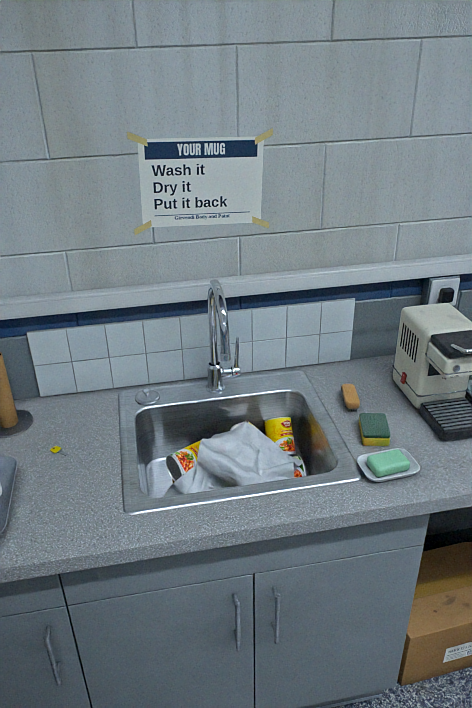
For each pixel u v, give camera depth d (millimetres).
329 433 1489
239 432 1498
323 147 1475
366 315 1739
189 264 1560
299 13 1320
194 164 1435
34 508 1289
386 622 1541
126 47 1291
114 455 1437
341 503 1281
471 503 1315
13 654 1336
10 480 1353
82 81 1305
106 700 1482
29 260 1476
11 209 1409
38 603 1272
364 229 1603
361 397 1627
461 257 1675
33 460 1428
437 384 1524
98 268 1519
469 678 1877
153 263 1540
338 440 1463
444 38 1406
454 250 1687
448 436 1440
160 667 1457
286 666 1554
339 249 1619
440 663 1848
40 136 1344
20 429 1530
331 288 1673
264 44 1340
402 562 1434
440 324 1479
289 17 1320
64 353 1607
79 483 1354
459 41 1412
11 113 1310
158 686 1493
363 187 1545
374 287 1698
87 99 1324
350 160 1504
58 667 1363
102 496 1316
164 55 1310
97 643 1371
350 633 1535
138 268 1539
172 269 1558
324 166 1502
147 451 1651
